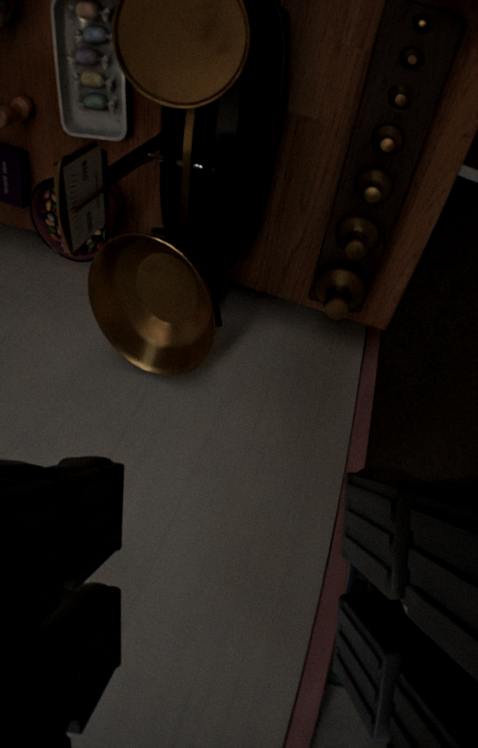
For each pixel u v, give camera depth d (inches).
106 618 2.95
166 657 12.21
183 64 11.30
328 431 19.03
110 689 11.28
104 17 14.46
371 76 13.55
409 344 66.68
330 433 18.97
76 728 2.29
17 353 19.50
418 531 2.18
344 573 14.76
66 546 2.46
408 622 2.86
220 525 15.52
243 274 22.87
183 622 13.04
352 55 13.84
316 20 13.26
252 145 16.20
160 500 15.84
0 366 18.84
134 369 19.86
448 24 11.42
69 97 17.81
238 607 13.61
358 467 17.88
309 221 19.55
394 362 70.25
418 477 90.83
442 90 13.15
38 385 18.47
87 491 2.61
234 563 14.63
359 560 3.05
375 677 2.51
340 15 12.89
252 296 24.59
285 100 15.85
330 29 13.36
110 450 16.92
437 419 76.53
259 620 13.40
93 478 2.81
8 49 16.60
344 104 15.30
